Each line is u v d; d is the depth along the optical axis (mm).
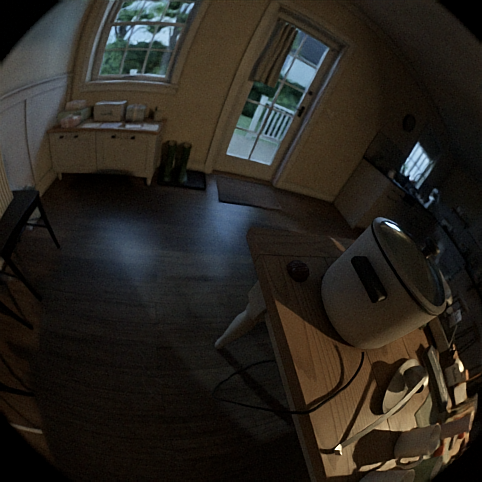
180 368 738
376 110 1703
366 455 125
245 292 1194
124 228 1161
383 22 615
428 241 248
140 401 538
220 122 1633
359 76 1357
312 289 384
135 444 356
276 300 335
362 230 2610
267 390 787
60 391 342
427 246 248
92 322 686
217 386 726
